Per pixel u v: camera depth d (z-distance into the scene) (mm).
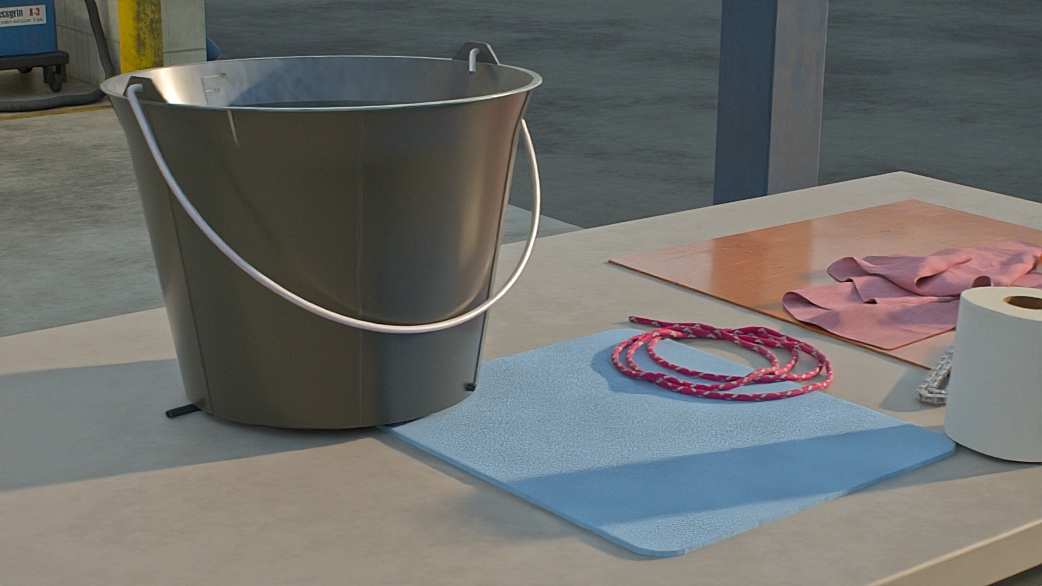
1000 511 1157
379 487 1186
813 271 1701
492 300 1299
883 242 1809
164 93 1381
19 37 6743
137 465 1219
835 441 1264
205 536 1107
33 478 1195
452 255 1250
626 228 1865
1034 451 1230
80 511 1143
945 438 1272
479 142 1232
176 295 1273
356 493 1176
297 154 1175
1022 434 1227
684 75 7436
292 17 9056
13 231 4837
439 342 1271
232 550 1088
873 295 1609
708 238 1828
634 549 1090
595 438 1265
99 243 4723
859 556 1088
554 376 1394
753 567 1072
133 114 1223
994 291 1278
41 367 1416
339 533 1114
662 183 5477
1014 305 1271
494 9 9436
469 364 1315
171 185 1176
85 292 4282
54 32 6826
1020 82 7347
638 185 5448
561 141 6085
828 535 1118
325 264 1208
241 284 1224
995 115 6627
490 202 1271
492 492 1179
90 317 4088
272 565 1068
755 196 2776
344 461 1230
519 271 1329
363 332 1234
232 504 1156
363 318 1229
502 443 1254
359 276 1215
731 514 1138
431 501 1164
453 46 8156
